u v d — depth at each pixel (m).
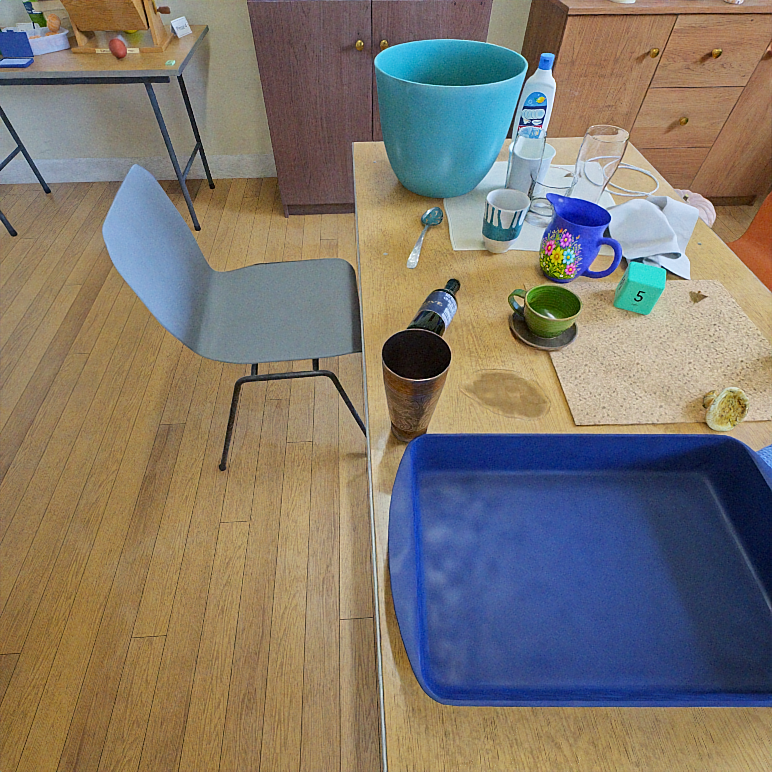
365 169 1.104
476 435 0.535
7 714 1.003
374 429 0.625
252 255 2.088
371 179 1.072
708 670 0.443
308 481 1.365
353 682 1.043
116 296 1.900
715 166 2.179
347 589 1.171
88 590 1.167
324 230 2.221
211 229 2.221
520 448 0.550
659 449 0.551
